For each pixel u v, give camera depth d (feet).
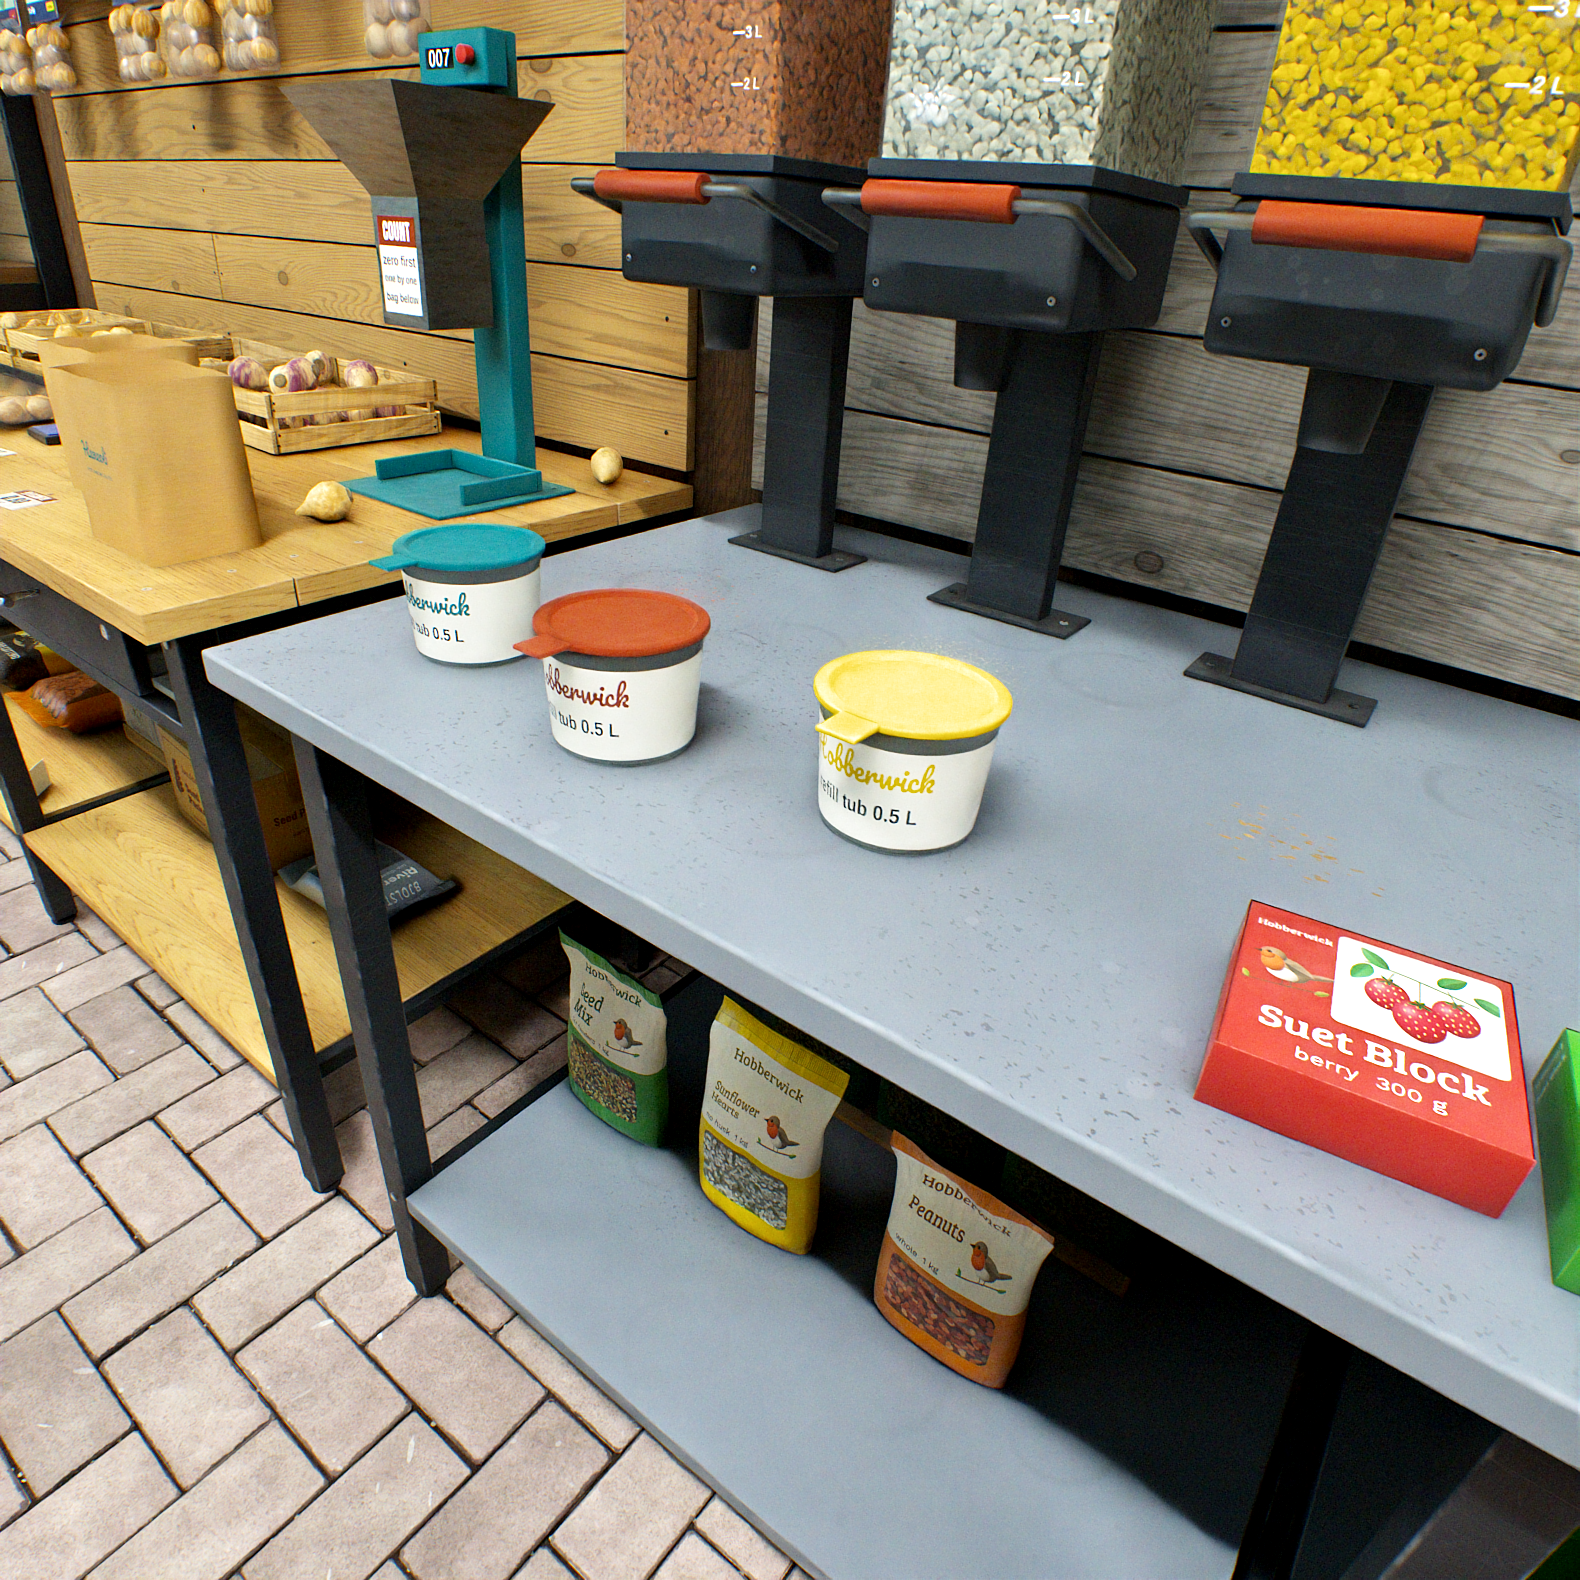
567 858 1.856
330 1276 3.957
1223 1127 1.372
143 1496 3.201
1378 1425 3.034
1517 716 2.733
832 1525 2.722
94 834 5.391
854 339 3.632
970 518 3.617
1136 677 2.792
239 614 2.981
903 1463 2.878
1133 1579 2.639
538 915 5.036
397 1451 3.397
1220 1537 2.739
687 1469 3.416
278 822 5.057
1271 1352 3.235
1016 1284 2.836
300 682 2.428
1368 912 1.851
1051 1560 2.672
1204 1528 2.758
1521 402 2.527
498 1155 3.747
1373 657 3.035
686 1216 3.570
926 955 1.664
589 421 4.603
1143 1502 2.814
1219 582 3.168
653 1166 3.751
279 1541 3.124
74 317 7.055
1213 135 2.729
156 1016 5.127
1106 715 2.554
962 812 1.905
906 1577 2.619
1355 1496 2.847
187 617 2.859
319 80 4.884
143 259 6.596
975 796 1.915
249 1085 4.775
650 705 2.089
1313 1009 1.427
